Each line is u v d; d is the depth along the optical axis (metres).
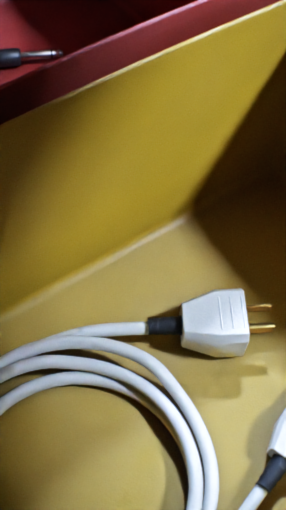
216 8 0.327
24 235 0.349
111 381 0.373
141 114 0.326
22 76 0.291
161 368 0.365
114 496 0.351
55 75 0.301
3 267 0.361
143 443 0.365
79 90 0.288
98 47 0.303
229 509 0.349
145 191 0.386
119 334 0.380
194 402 0.377
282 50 0.352
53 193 0.335
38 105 0.310
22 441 0.363
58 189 0.335
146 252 0.421
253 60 0.344
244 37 0.324
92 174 0.342
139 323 0.381
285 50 0.354
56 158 0.314
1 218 0.326
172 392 0.368
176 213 0.429
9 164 0.298
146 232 0.424
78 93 0.288
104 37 0.509
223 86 0.348
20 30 0.511
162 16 0.312
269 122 0.407
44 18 0.518
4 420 0.369
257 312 0.404
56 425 0.368
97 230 0.389
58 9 0.524
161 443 0.365
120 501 0.350
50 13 0.521
